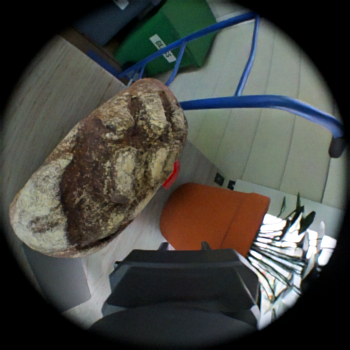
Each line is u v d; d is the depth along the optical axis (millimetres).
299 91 369
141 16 811
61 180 60
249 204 187
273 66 447
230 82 563
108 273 212
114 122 71
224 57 630
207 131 567
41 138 115
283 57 427
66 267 136
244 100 236
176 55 645
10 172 99
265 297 2813
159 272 87
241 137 470
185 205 241
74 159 67
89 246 91
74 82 122
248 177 418
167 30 512
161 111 92
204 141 563
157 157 96
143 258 102
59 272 130
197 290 67
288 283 113
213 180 411
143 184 100
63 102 121
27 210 56
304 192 311
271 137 404
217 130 541
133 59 788
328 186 273
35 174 59
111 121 71
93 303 200
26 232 57
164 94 105
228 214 190
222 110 551
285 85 407
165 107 105
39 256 112
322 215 266
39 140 114
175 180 281
